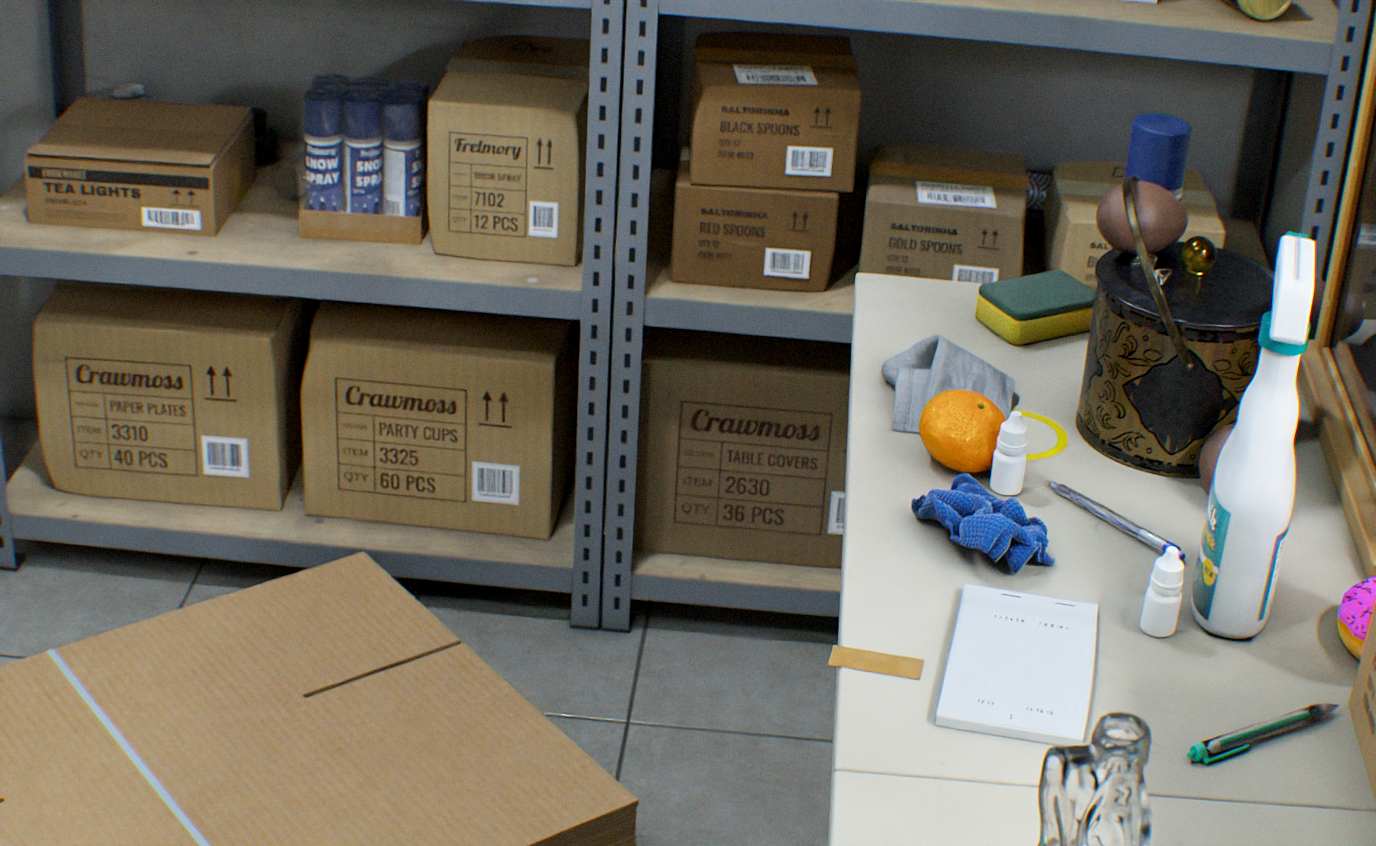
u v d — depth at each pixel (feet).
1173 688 4.717
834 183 9.106
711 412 9.671
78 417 10.001
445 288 9.279
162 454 10.071
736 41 9.382
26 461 10.471
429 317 10.005
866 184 10.457
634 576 9.893
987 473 5.520
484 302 9.295
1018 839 4.237
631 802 8.419
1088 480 5.514
